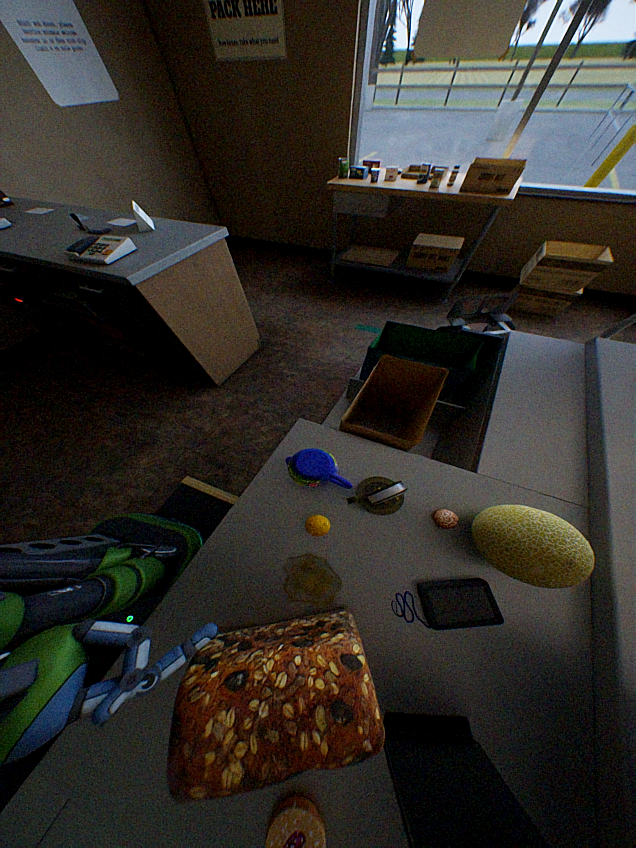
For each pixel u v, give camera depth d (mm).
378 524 469
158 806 296
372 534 460
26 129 1496
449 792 250
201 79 1880
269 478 525
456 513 478
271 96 1829
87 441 1513
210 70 1820
